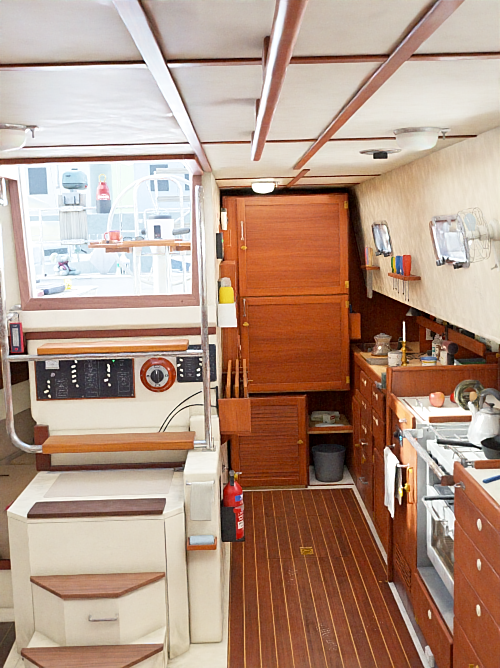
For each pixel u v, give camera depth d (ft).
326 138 7.662
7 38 3.595
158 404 11.919
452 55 4.141
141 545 10.025
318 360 16.567
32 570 10.045
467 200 8.757
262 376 16.592
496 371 11.881
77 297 11.633
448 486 9.123
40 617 9.966
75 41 3.685
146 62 4.073
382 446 13.125
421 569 10.449
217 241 12.829
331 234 16.228
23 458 15.434
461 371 11.872
